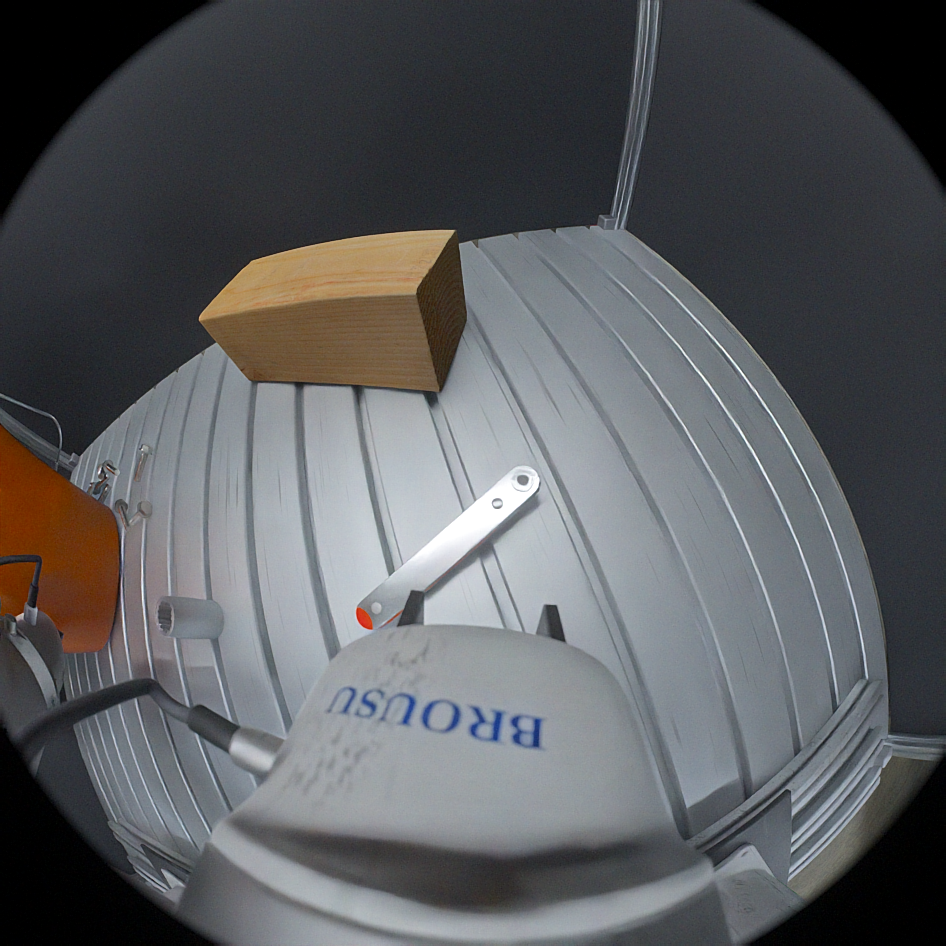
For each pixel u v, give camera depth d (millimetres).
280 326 178
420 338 176
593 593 166
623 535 177
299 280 166
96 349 181
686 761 114
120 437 256
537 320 266
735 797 90
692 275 271
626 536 177
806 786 59
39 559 53
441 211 276
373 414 224
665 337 249
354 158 190
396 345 184
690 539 172
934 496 65
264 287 171
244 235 207
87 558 136
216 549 188
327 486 203
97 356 189
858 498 150
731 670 135
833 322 134
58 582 92
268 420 231
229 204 170
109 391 236
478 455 205
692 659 142
